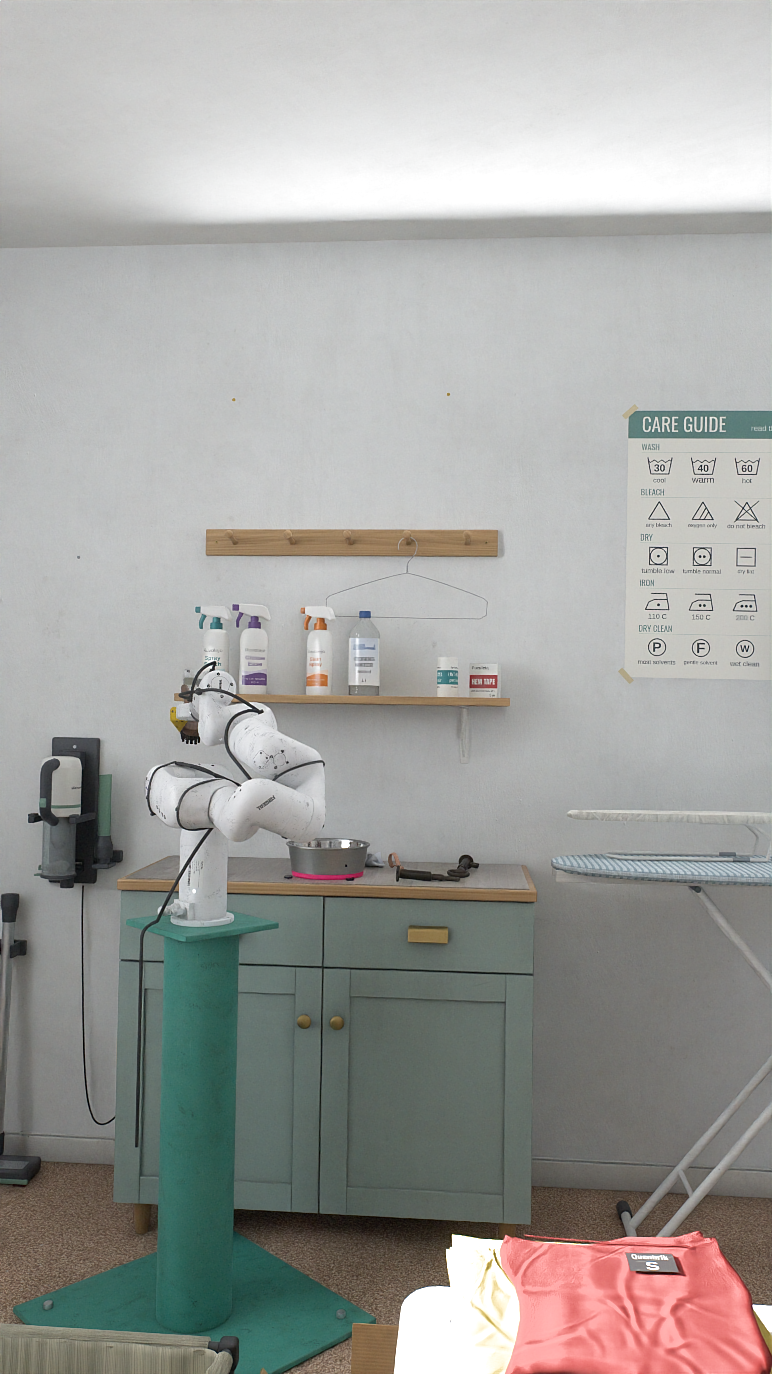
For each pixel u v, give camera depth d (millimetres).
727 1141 2706
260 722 2043
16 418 2927
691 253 2796
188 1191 2044
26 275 2940
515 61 2074
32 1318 2077
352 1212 2359
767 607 2745
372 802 2810
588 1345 670
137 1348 1311
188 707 2316
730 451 2767
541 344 2818
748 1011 2714
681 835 2743
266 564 2856
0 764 2895
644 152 2399
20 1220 2505
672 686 2759
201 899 2090
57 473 2912
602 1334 683
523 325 2824
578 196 2605
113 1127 2834
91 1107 2840
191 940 1988
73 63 2103
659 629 2765
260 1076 2393
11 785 2890
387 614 2825
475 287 2838
